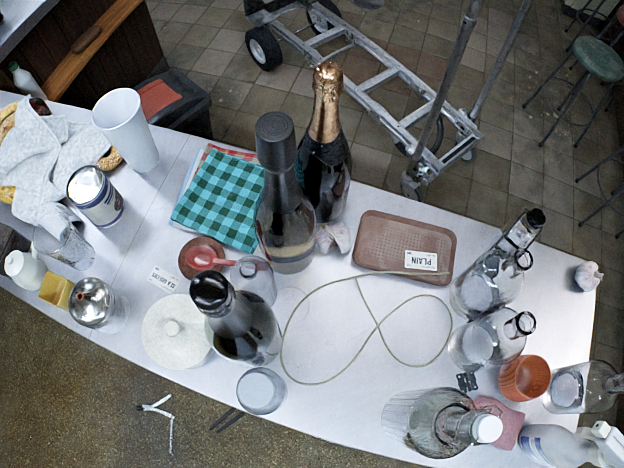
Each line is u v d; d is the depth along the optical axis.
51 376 1.443
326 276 0.654
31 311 1.551
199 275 0.329
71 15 1.252
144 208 0.698
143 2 1.641
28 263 0.578
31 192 0.673
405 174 1.676
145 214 0.693
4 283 0.632
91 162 0.692
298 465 1.357
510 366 0.542
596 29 2.464
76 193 0.604
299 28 2.248
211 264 0.644
